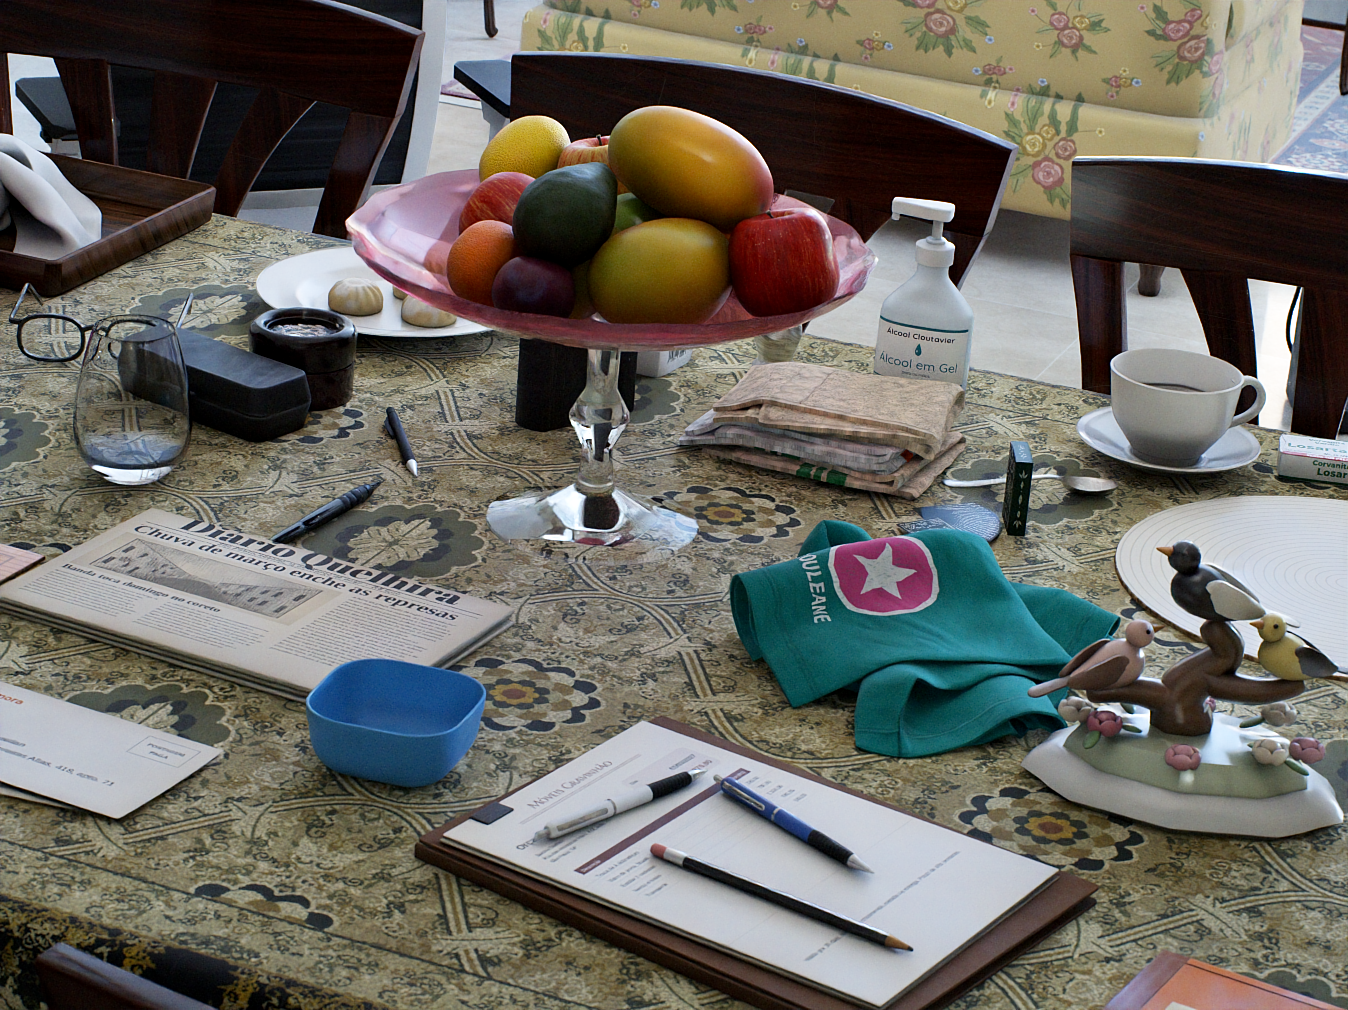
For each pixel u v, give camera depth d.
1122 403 2.608
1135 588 2.398
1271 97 5.824
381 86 3.224
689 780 2.022
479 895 1.918
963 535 2.302
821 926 1.877
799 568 2.250
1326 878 2.011
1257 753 2.043
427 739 2.001
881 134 3.046
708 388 2.734
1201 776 2.054
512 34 6.876
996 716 2.145
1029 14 5.427
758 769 2.055
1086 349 2.967
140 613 2.214
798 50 5.625
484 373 2.728
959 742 2.136
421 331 2.760
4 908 1.854
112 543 2.319
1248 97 5.654
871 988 1.817
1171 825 2.046
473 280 2.299
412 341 2.787
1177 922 1.947
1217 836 2.051
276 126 3.274
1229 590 2.039
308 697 2.037
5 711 2.083
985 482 2.569
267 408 2.537
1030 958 1.895
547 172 2.295
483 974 1.835
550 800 1.996
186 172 3.304
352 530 2.403
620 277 2.270
